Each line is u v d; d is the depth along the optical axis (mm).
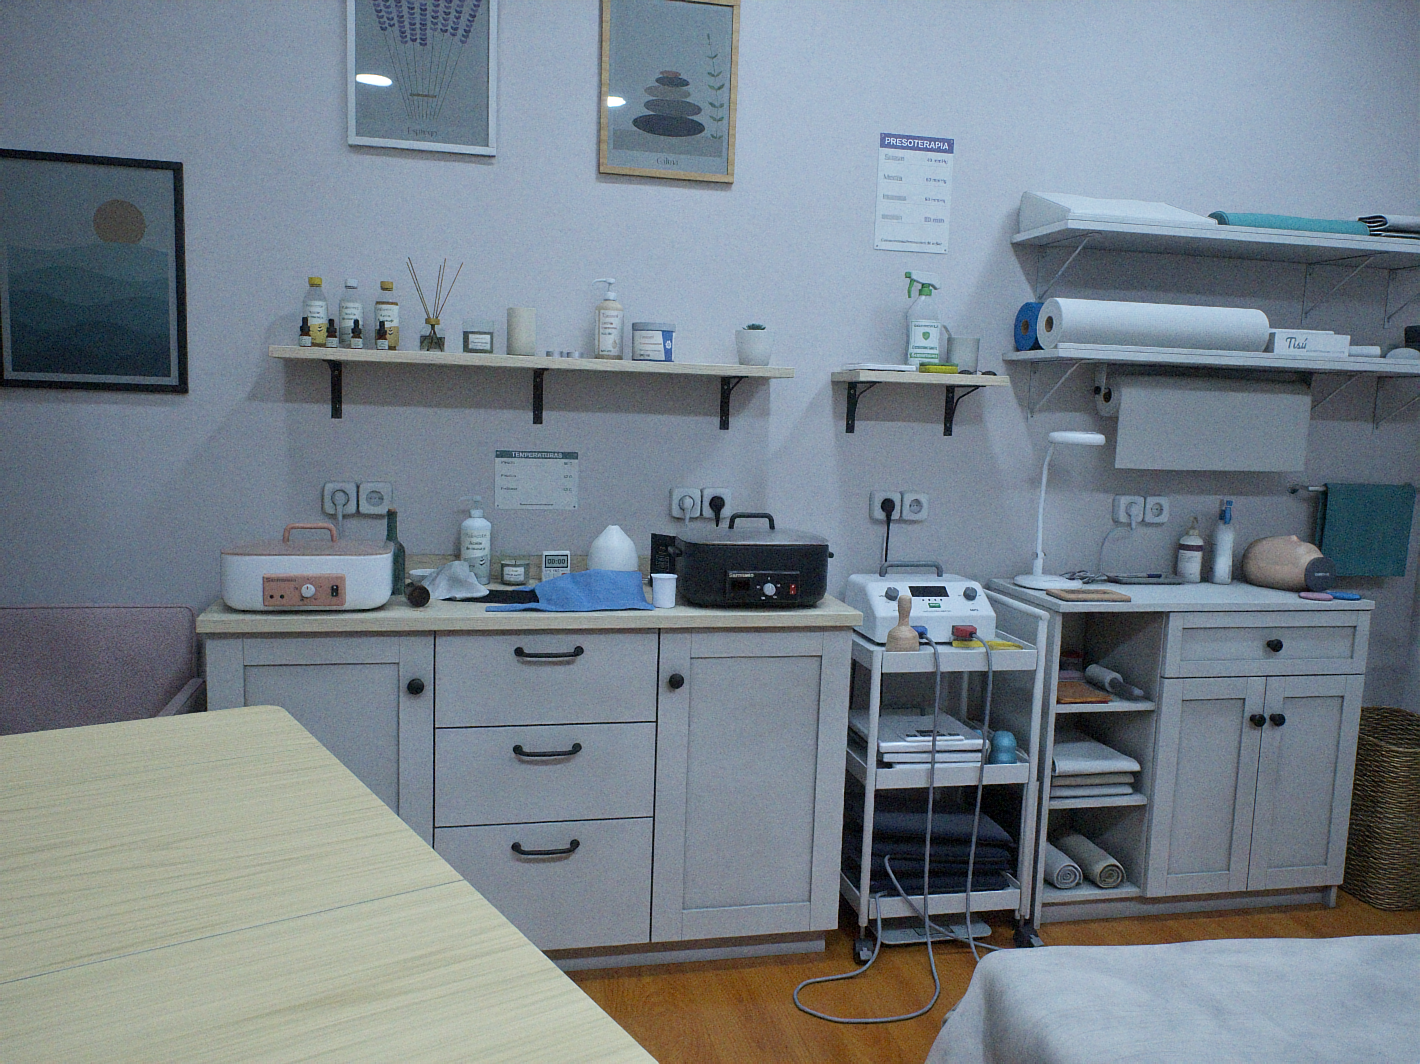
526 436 2822
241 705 2305
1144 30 3040
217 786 1279
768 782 2585
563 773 2469
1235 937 2879
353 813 1211
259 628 2265
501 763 2437
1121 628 3030
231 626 2253
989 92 2969
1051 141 3023
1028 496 3140
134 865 1063
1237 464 3094
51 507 2609
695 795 2550
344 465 2737
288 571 2289
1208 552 3286
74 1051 767
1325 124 3193
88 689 2595
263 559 2276
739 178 2855
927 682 3145
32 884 1017
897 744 2662
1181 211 2955
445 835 2430
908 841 2794
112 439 2619
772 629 2532
